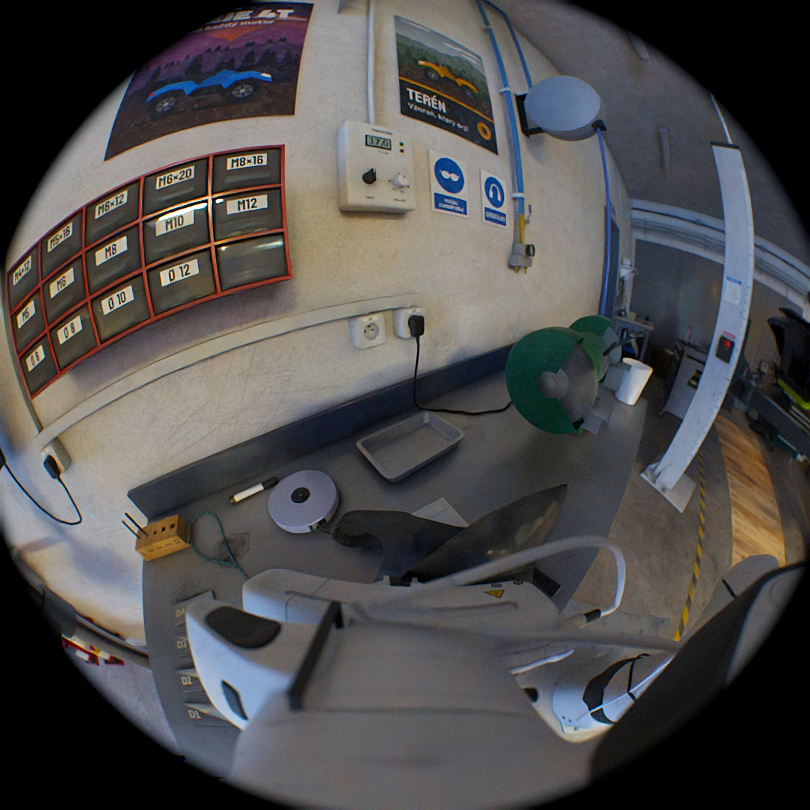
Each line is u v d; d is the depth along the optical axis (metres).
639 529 0.925
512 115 0.424
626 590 0.650
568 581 0.256
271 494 0.411
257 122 0.190
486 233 0.658
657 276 2.464
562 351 0.411
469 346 0.817
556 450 0.522
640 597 0.576
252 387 0.445
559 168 0.747
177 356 0.305
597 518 0.342
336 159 0.331
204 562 0.276
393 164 0.359
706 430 0.778
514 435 0.587
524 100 0.419
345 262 0.462
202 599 0.208
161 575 0.214
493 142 0.493
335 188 0.368
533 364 0.477
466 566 0.187
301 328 0.467
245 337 0.382
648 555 0.757
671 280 2.255
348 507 0.426
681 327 2.397
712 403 0.727
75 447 0.163
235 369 0.409
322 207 0.375
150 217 0.122
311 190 0.343
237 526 0.362
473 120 0.414
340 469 0.516
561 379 0.447
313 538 0.362
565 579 0.260
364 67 0.188
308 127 0.254
